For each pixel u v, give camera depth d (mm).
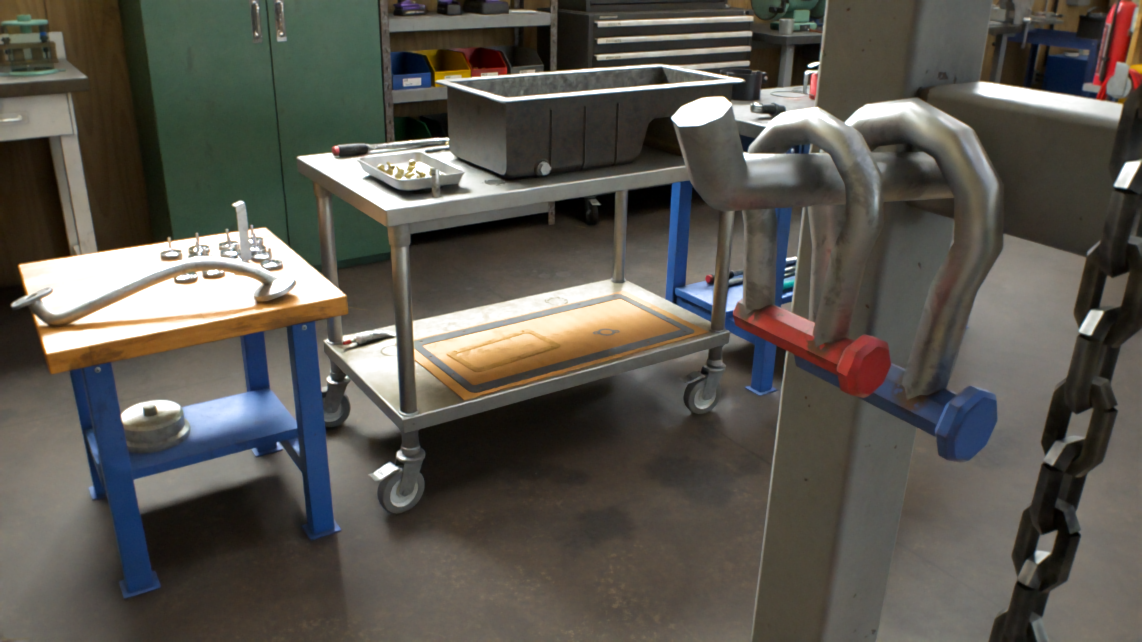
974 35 381
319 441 2179
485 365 2532
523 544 2245
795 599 487
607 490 2470
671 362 3219
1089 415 2896
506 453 2639
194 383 3013
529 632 1960
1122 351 3361
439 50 4404
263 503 2386
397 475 2305
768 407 2920
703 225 4753
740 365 3204
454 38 4490
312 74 3698
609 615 2014
